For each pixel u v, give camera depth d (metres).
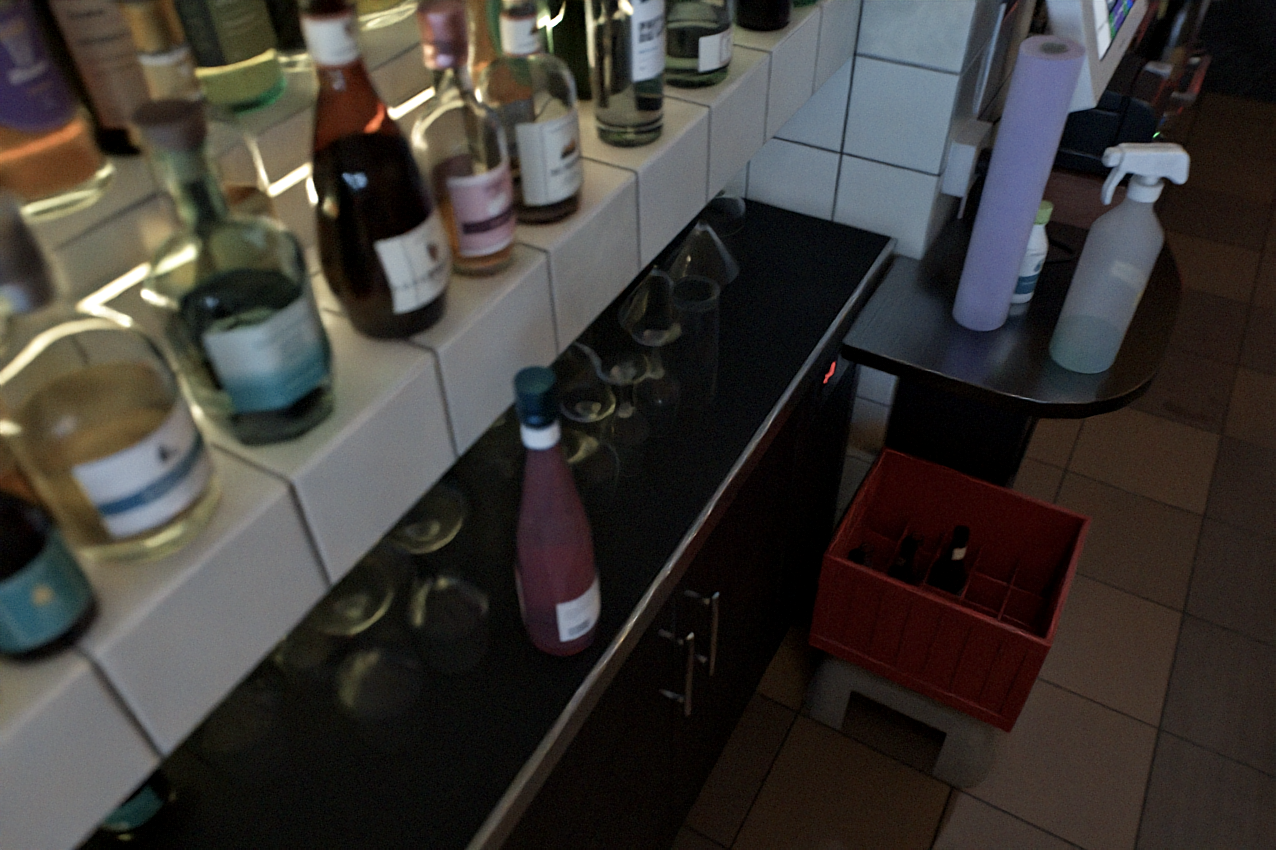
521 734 0.917
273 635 0.672
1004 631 1.489
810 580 1.963
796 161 1.516
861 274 1.441
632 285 1.432
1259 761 1.834
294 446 0.657
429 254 0.699
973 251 1.319
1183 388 2.580
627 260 0.957
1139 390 1.299
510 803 0.870
